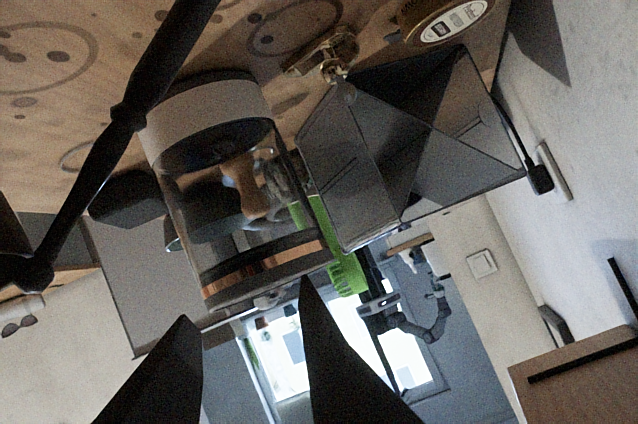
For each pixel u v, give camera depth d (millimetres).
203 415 2487
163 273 2054
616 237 634
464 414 4828
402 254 2962
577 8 443
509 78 799
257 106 423
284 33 403
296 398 5247
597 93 486
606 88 460
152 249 2069
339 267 962
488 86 820
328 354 123
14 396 2592
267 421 5213
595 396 567
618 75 425
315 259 400
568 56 515
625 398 531
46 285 242
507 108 916
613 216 608
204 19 268
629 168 493
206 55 387
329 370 118
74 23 296
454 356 4867
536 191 787
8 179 450
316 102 576
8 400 2598
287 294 5221
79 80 352
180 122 400
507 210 1623
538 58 612
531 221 1243
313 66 438
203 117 399
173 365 153
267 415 5221
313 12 391
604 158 548
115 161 253
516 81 765
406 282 4984
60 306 2557
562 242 985
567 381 646
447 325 4890
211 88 405
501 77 850
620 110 453
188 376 158
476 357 4826
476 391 4814
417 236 2865
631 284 663
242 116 408
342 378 114
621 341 708
